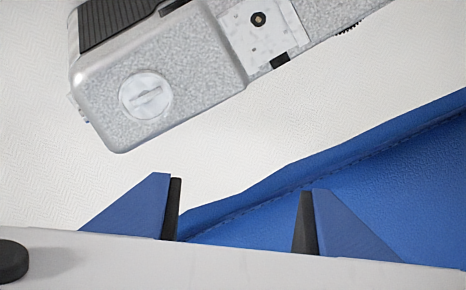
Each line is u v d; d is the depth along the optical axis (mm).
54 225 323
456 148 332
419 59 324
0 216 318
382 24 315
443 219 333
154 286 92
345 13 242
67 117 307
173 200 144
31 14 291
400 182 332
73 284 91
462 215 333
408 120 338
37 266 93
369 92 325
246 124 321
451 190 332
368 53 318
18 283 90
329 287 95
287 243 331
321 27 242
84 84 237
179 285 93
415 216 332
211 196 330
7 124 305
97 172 318
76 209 322
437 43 322
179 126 316
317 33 243
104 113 241
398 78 325
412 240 333
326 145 331
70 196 320
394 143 342
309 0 239
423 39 321
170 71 240
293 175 339
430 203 332
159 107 243
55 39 295
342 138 331
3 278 89
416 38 320
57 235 98
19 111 304
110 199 323
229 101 316
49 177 315
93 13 273
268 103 319
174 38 236
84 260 95
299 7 239
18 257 91
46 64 298
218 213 340
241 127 321
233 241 333
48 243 97
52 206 320
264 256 99
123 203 138
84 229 128
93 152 315
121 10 261
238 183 330
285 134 326
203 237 339
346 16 243
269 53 245
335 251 130
